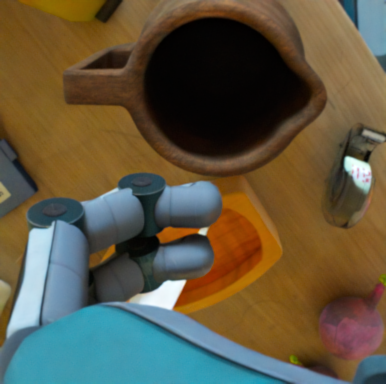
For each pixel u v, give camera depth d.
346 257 0.516
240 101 0.431
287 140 0.282
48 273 0.104
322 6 0.410
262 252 0.467
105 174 0.500
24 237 0.543
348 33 0.418
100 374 0.068
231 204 0.448
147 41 0.271
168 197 0.143
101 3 0.404
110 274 0.139
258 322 0.563
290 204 0.495
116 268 0.141
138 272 0.144
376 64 0.427
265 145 0.288
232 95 0.440
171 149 0.298
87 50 0.447
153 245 0.149
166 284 0.421
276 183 0.487
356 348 0.479
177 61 0.433
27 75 0.462
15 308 0.098
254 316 0.560
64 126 0.482
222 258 0.502
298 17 0.417
